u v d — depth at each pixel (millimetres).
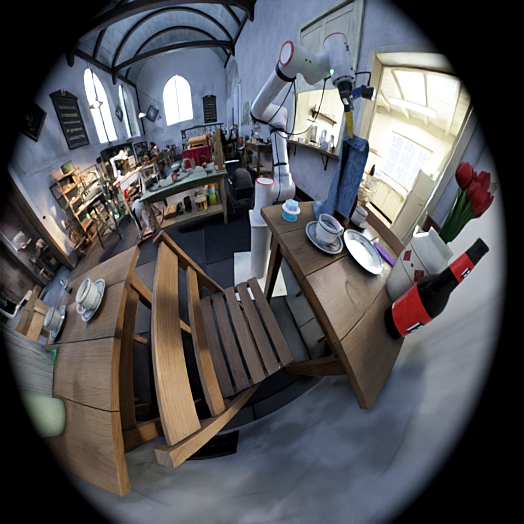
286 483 63
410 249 162
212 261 1278
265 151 2232
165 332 180
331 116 1930
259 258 950
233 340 438
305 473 70
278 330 462
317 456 93
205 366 232
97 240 1610
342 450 75
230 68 3146
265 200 654
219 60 3078
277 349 420
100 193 975
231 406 209
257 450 176
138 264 1226
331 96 1616
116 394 106
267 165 2917
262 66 1545
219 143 990
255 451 174
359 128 740
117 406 92
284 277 1178
